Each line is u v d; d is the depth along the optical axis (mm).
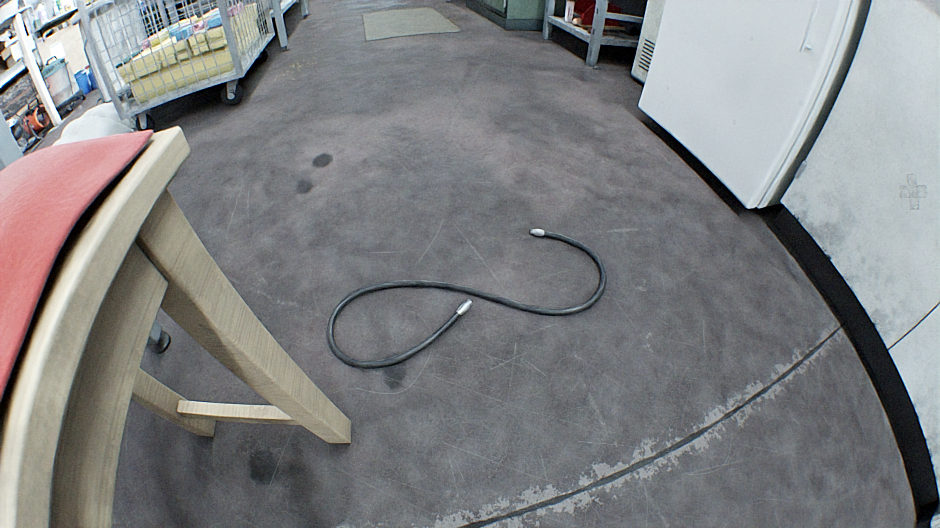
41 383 53
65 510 52
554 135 994
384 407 494
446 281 647
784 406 445
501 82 1258
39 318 64
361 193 813
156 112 1318
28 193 71
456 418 485
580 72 1384
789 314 574
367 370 533
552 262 676
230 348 214
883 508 225
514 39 1700
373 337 572
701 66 754
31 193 72
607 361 539
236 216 770
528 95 1181
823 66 409
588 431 465
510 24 1812
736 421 446
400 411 491
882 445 320
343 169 879
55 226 75
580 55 1564
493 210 772
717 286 632
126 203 104
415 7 2376
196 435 437
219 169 911
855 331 508
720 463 405
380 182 840
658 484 401
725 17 608
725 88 701
